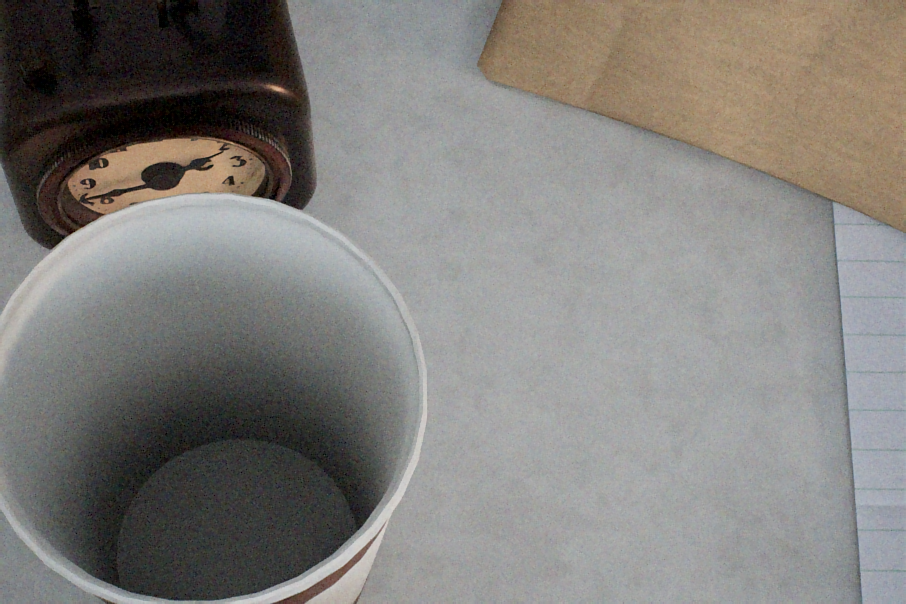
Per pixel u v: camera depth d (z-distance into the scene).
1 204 0.436
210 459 0.407
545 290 0.428
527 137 0.444
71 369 0.360
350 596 0.365
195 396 0.394
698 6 0.416
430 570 0.402
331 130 0.444
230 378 0.390
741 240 0.433
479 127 0.445
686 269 0.430
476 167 0.441
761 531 0.405
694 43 0.420
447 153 0.442
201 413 0.399
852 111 0.415
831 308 0.427
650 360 0.421
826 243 0.433
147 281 0.358
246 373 0.388
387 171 0.440
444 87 0.449
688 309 0.426
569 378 0.420
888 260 0.430
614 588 0.400
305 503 0.404
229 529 0.401
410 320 0.334
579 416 0.416
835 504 0.408
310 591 0.329
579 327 0.425
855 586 0.401
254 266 0.358
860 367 0.420
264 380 0.389
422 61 0.452
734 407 0.417
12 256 0.431
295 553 0.399
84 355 0.362
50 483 0.359
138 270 0.355
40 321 0.344
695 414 0.416
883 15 0.405
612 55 0.429
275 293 0.363
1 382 0.335
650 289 0.428
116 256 0.349
